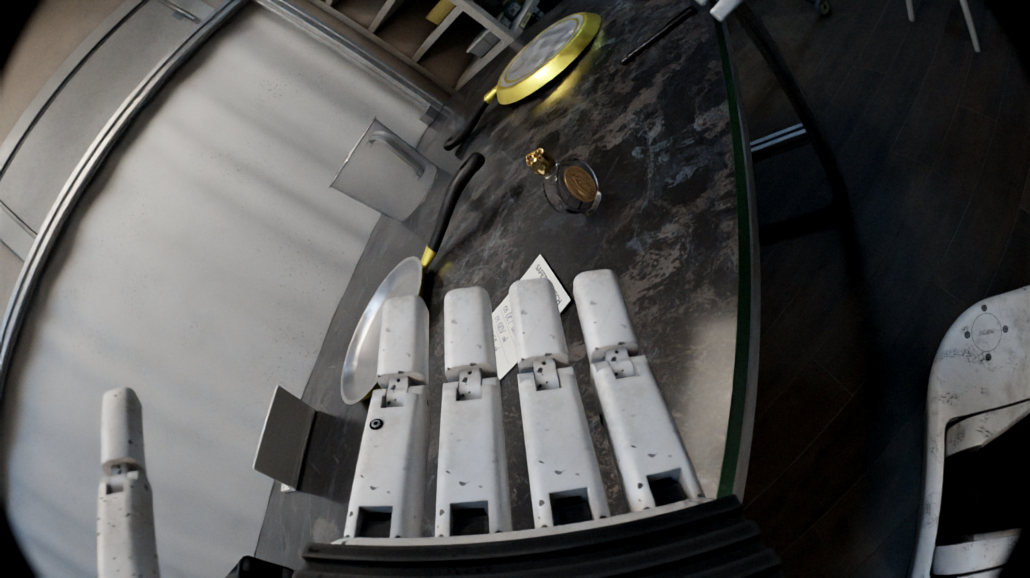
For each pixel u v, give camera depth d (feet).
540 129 1.707
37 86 1.904
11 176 1.778
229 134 2.748
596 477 0.276
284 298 2.911
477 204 1.824
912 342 2.113
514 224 1.461
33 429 1.371
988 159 1.778
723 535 0.172
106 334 1.956
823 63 3.696
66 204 1.705
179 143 2.459
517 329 0.409
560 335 0.399
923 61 2.492
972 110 1.944
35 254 1.515
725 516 0.188
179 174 2.457
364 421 1.680
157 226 2.328
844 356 2.551
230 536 2.228
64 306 1.739
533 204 1.425
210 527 2.154
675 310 0.777
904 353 2.141
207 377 2.417
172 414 2.187
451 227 1.936
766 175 3.885
